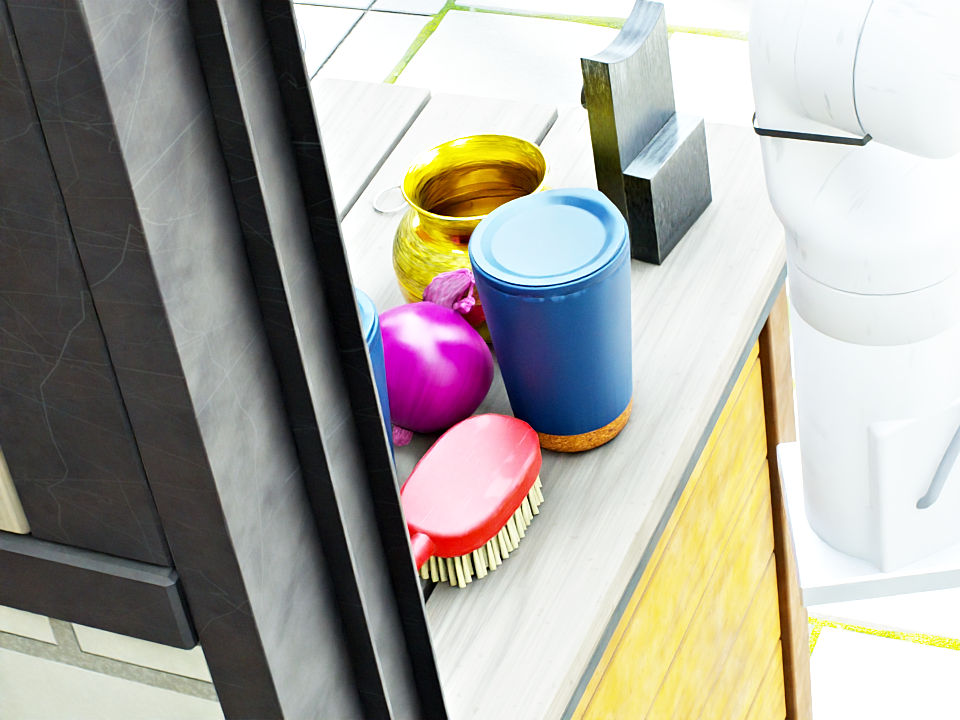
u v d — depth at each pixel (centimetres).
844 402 110.6
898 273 104.7
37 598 67.6
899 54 96.2
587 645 118.6
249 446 62.8
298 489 65.9
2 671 71.8
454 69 280.5
